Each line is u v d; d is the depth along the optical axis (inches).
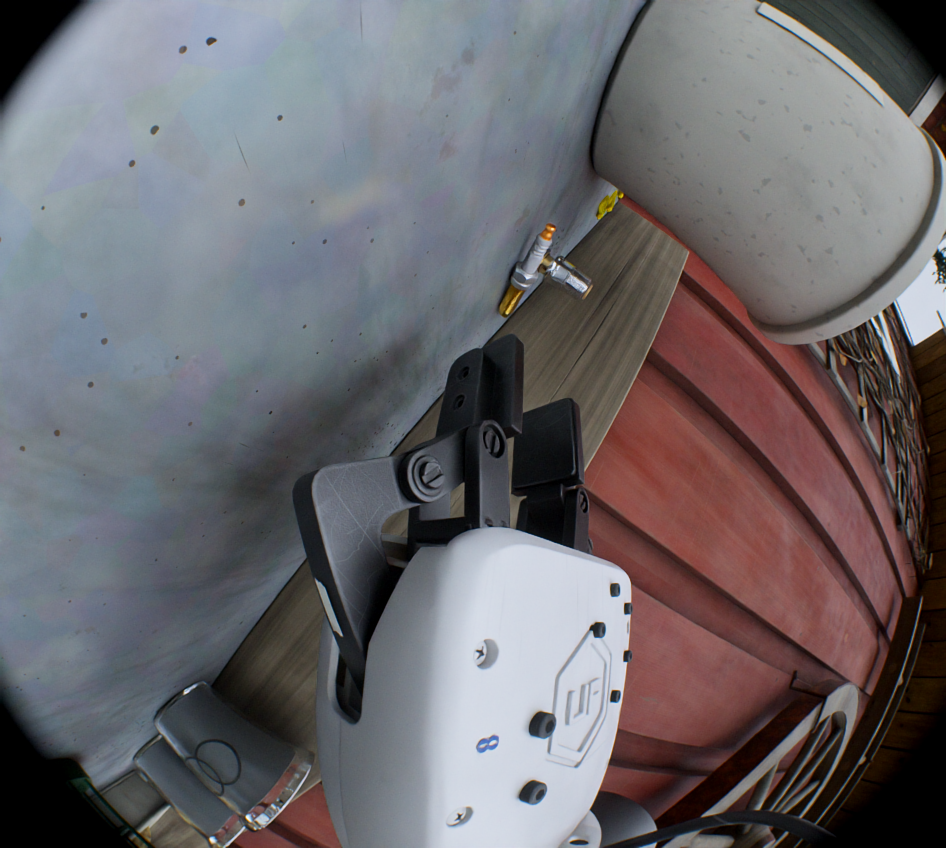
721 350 12.61
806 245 3.15
